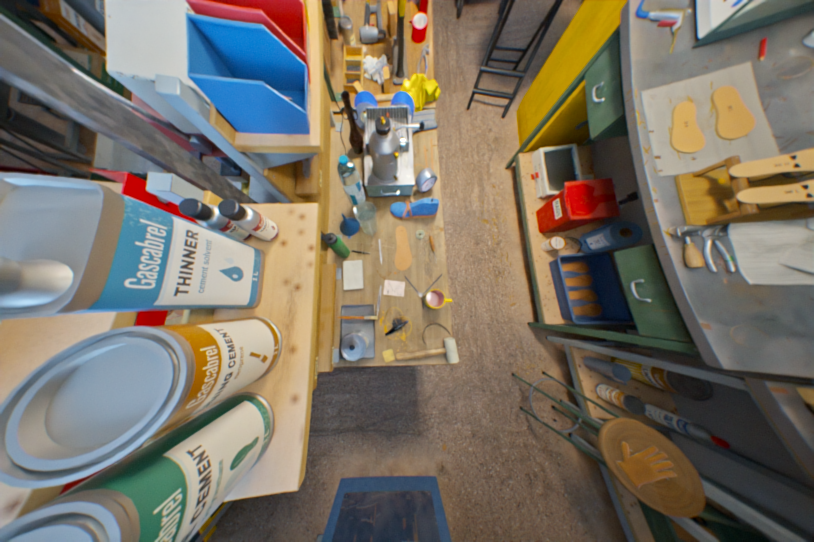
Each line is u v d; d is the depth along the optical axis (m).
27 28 1.442
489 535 1.437
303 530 1.462
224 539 1.474
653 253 0.926
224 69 0.360
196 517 0.194
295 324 0.308
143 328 0.181
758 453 1.216
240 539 1.470
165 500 0.176
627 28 1.069
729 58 1.007
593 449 1.391
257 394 0.288
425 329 0.860
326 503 1.481
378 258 0.926
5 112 1.738
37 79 0.241
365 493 1.372
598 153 1.747
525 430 1.536
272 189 0.500
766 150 0.926
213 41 0.337
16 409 0.172
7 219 0.169
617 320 1.390
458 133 2.052
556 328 1.387
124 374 0.180
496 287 1.743
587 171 1.712
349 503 1.320
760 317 0.815
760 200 0.804
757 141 0.934
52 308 0.157
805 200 0.800
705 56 1.015
